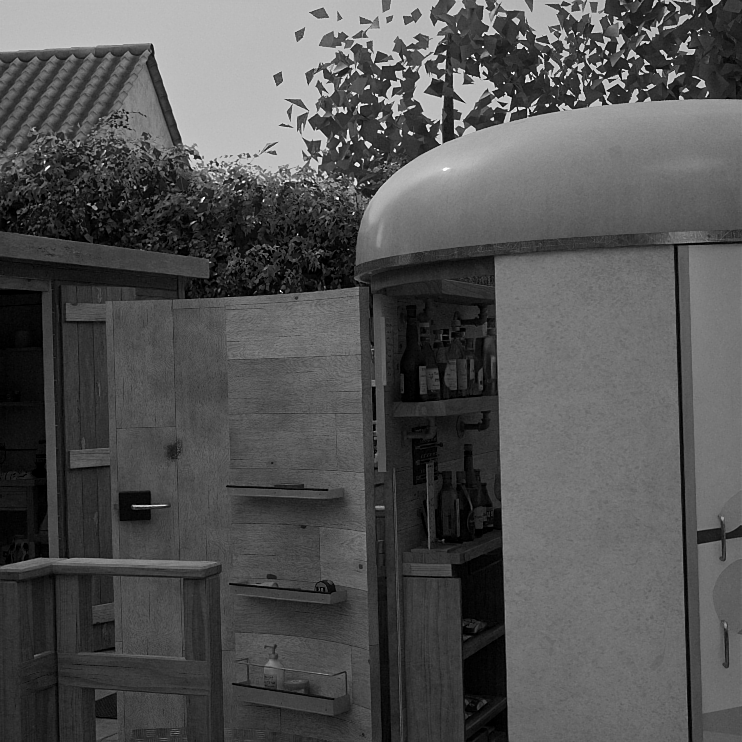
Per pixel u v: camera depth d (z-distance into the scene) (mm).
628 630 3310
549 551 3385
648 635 3298
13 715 3438
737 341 3273
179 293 8548
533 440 3403
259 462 4803
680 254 3279
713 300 3274
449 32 26119
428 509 4446
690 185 3284
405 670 4475
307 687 4646
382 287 3923
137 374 4886
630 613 3309
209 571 3410
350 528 4538
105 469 7523
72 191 16320
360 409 4468
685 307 3278
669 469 3286
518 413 3424
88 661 3524
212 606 3417
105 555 7509
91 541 7443
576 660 3357
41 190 15103
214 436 4862
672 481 3285
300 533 4718
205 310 4868
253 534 4816
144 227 14812
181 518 4882
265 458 4793
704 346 3275
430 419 4472
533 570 3407
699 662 3274
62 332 7339
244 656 4833
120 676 3488
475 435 5230
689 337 3276
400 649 4449
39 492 8461
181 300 4883
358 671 4517
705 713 3275
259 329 4798
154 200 15266
